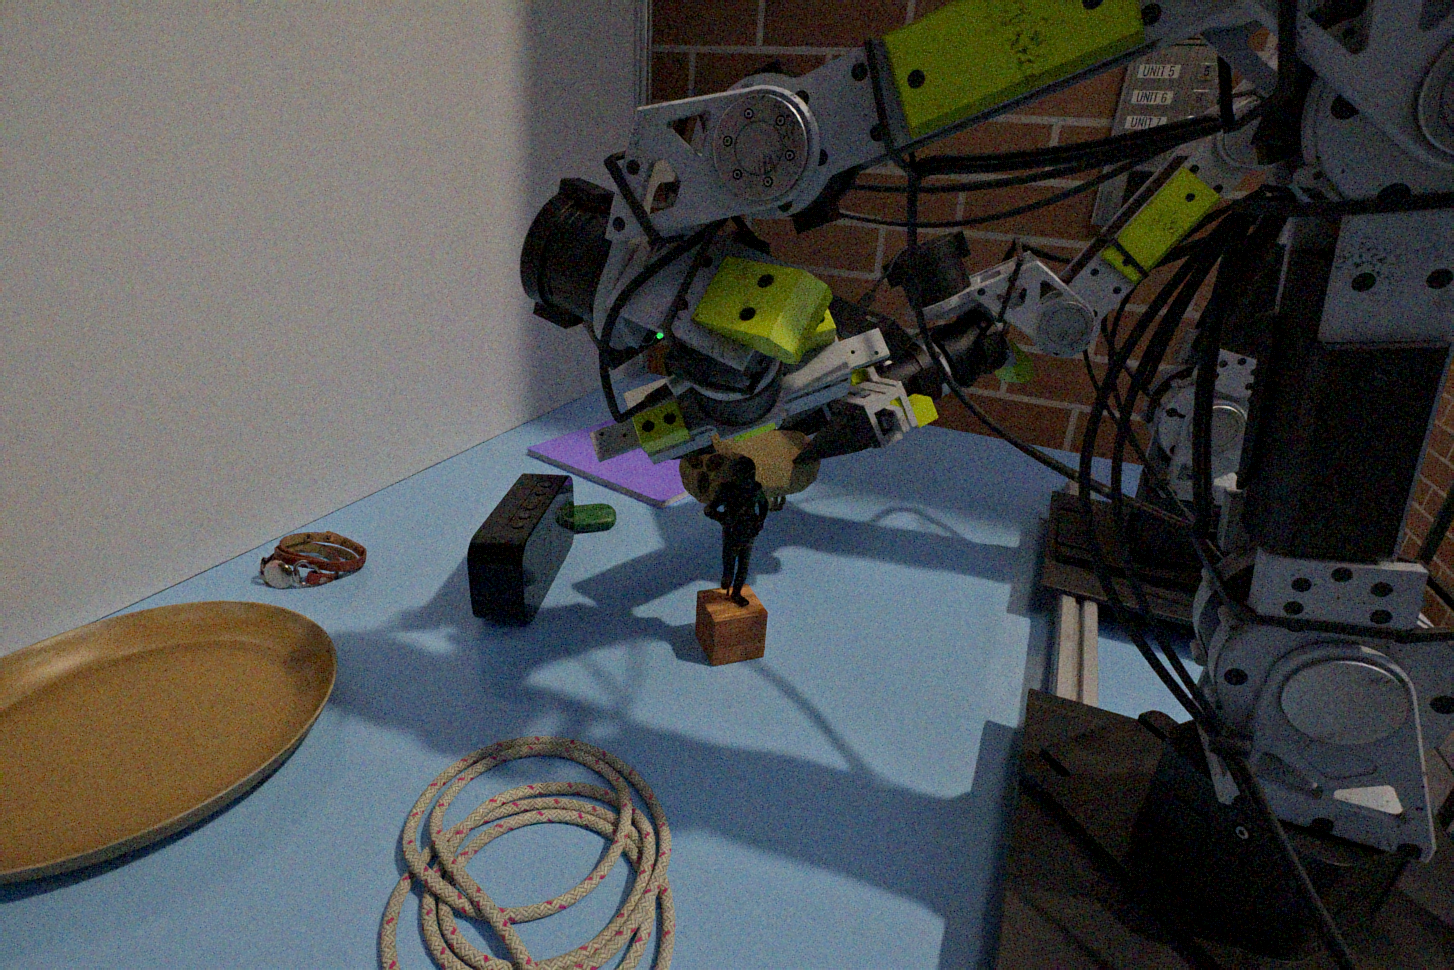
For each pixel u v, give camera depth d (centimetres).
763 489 62.0
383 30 72.6
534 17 90.9
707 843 44.4
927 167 35.5
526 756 49.6
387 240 78.4
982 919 40.8
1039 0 26.2
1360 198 25.5
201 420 64.7
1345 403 27.4
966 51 27.6
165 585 64.9
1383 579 28.8
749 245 36.9
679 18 125.8
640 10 109.2
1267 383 32.5
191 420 63.9
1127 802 42.9
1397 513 28.1
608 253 37.3
